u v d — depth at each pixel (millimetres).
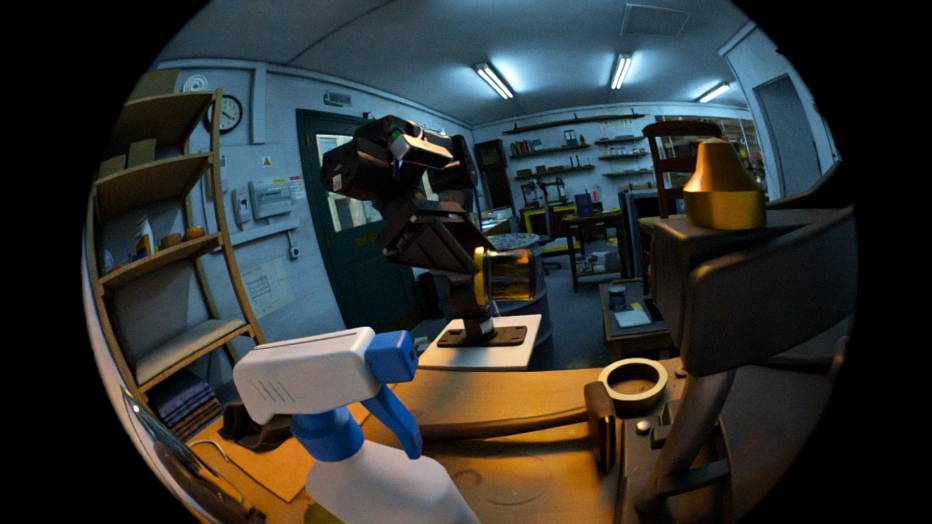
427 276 2905
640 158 4420
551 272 3813
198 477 107
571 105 4383
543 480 242
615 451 236
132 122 307
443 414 401
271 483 227
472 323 615
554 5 1281
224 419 327
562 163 4929
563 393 395
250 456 276
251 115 1270
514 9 1364
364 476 107
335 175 300
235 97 1094
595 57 2277
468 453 311
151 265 589
